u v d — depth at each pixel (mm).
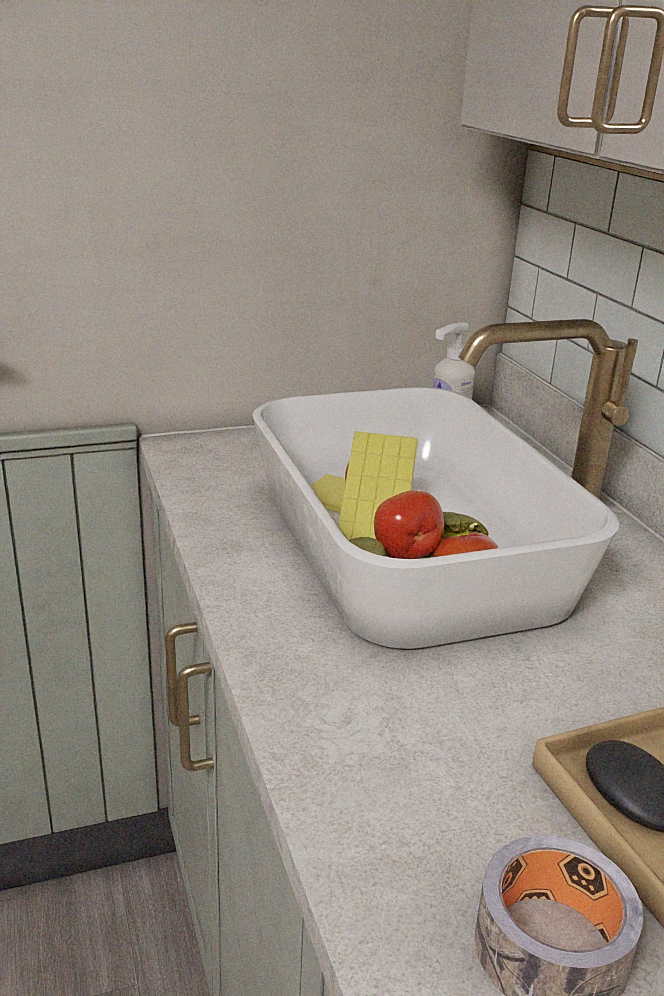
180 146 1193
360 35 1203
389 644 901
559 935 626
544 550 874
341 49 1203
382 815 716
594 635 945
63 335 1254
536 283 1363
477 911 641
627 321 1167
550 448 1360
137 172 1191
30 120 1125
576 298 1268
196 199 1229
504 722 819
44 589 1409
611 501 1224
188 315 1297
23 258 1194
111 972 1522
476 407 1196
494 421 1154
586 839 703
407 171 1304
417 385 1466
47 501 1346
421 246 1362
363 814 716
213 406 1371
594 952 559
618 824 708
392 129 1271
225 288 1296
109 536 1403
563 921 636
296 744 783
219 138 1204
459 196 1346
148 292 1265
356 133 1258
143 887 1674
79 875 1692
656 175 1082
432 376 1467
